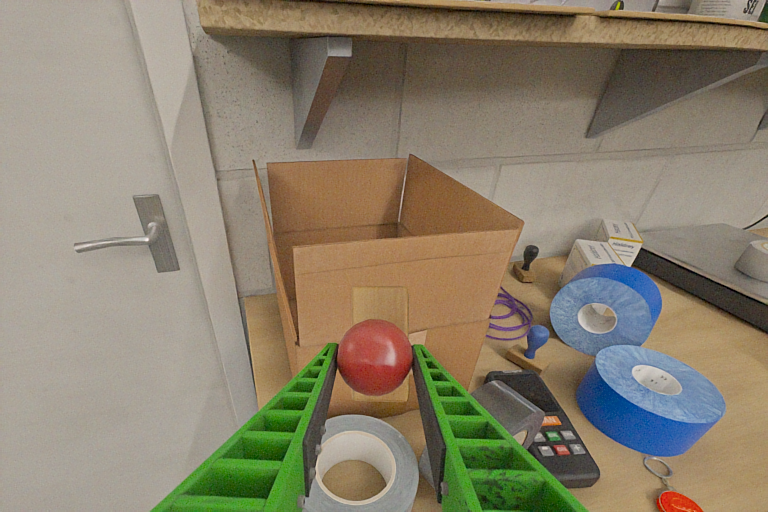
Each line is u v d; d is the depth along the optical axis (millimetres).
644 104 615
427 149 647
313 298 342
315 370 126
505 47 586
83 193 601
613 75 655
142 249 680
